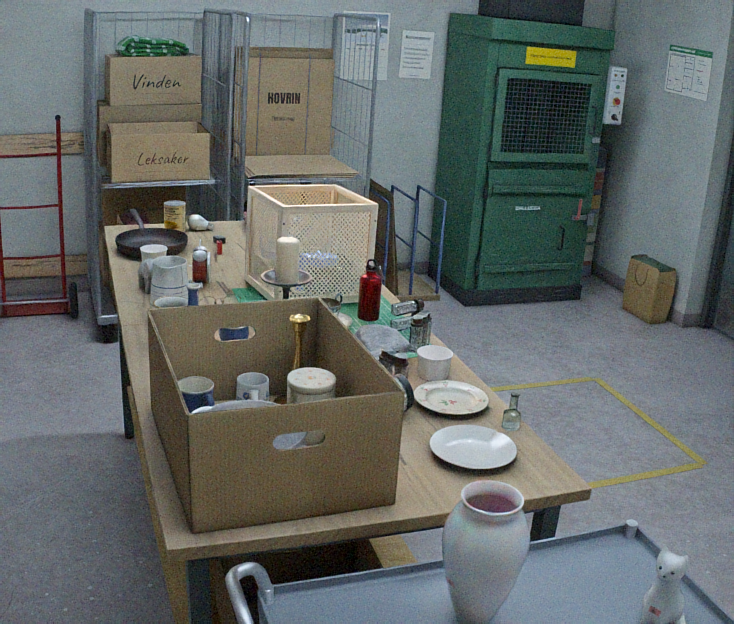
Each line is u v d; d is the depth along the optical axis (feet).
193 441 4.670
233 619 6.244
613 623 4.616
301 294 8.337
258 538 4.918
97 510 9.969
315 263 8.564
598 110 17.017
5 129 15.155
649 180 17.947
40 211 15.952
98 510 9.971
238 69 15.393
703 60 15.900
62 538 9.371
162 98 14.787
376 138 17.766
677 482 11.511
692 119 16.431
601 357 15.527
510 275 17.620
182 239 10.103
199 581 5.046
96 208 13.560
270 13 16.079
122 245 9.517
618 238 19.196
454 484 5.628
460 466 5.727
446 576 4.451
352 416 4.994
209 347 6.266
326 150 16.576
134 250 9.466
